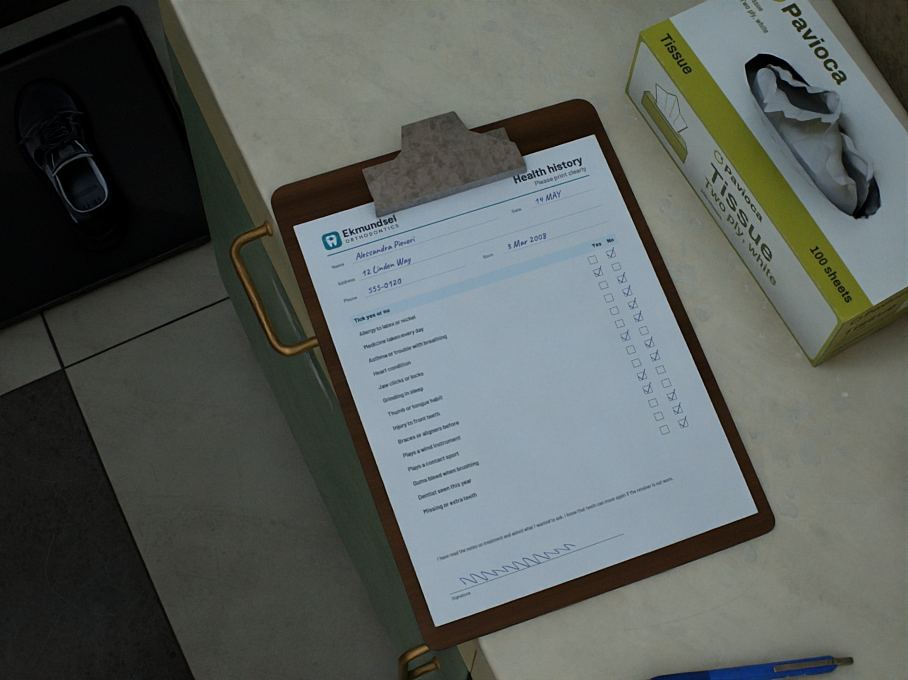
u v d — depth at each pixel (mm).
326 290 1001
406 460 961
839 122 982
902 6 1040
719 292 1017
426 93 1063
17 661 1695
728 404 989
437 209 1026
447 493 955
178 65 1306
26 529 1752
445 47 1078
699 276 1021
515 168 1033
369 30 1080
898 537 960
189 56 1203
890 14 1059
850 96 990
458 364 986
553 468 963
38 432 1796
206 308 1862
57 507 1764
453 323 996
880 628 938
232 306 1865
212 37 1074
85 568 1739
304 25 1080
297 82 1062
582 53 1080
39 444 1791
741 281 1021
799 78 1023
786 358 1002
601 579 940
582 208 1030
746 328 1008
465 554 941
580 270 1014
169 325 1852
